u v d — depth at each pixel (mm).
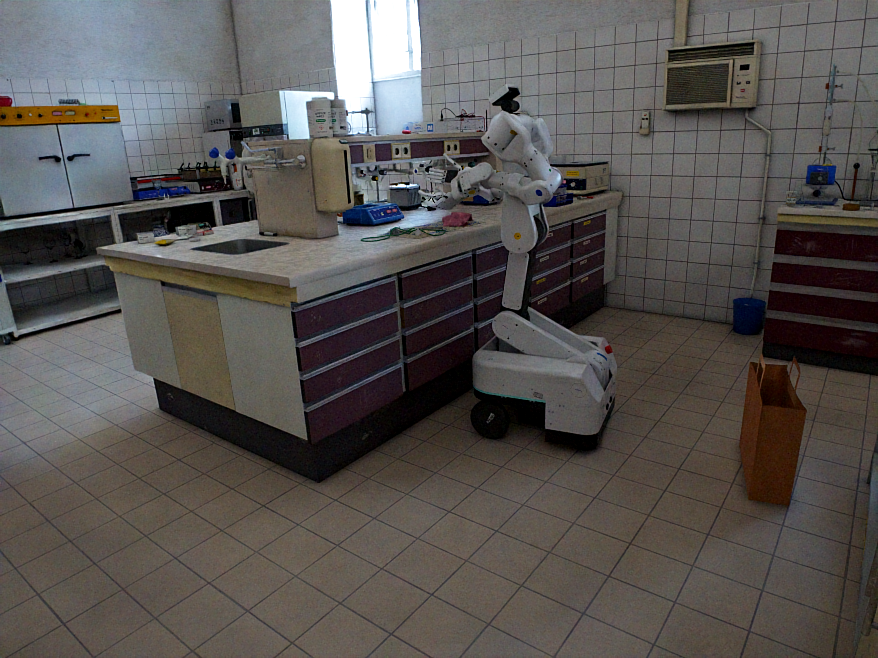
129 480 2484
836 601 1667
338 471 2498
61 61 5105
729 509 2120
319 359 2199
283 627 1687
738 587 1750
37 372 3785
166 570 1935
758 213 3812
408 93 5838
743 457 2391
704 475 2340
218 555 2002
